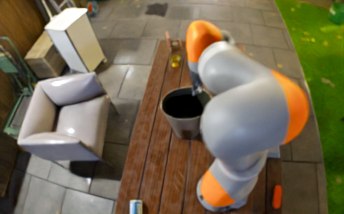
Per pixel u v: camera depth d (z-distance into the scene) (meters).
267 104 0.300
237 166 0.414
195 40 0.584
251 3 3.339
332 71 2.387
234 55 0.432
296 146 1.874
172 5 3.371
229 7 3.257
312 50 2.620
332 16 2.977
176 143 1.174
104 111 1.765
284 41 2.720
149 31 2.970
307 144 1.873
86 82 1.590
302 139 1.907
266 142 0.313
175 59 1.453
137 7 3.429
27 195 1.728
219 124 0.318
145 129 1.235
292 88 0.327
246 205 0.965
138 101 2.277
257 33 2.828
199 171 1.080
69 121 1.600
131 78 2.469
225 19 3.046
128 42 2.863
